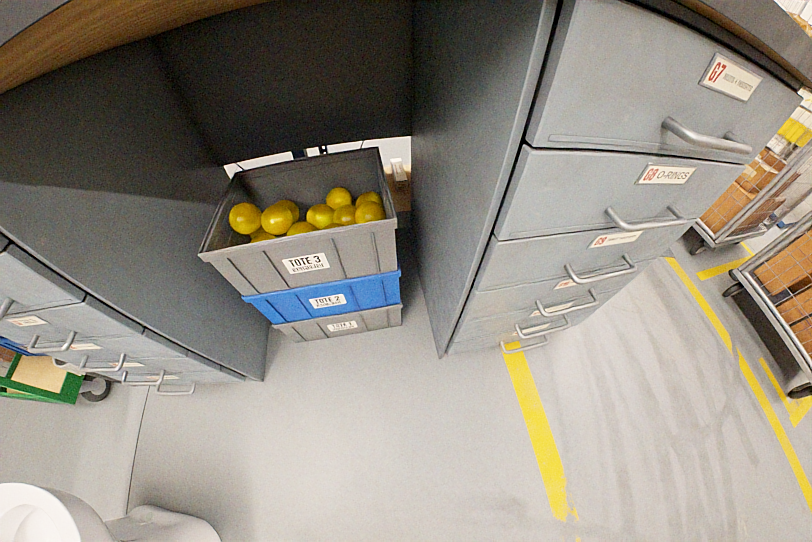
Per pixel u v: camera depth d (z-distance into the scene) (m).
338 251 0.500
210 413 0.668
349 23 0.434
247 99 0.516
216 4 0.229
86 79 0.227
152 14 0.152
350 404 0.714
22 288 0.193
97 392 0.608
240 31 0.394
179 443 0.599
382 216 0.596
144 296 0.359
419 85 0.502
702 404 0.623
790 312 0.569
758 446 0.487
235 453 0.604
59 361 0.462
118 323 0.307
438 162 0.466
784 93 0.143
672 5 0.111
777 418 0.522
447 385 0.748
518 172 0.231
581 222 0.299
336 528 0.506
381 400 0.723
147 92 0.358
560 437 0.633
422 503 0.549
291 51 0.456
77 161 0.235
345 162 0.636
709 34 0.124
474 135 0.284
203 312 0.524
